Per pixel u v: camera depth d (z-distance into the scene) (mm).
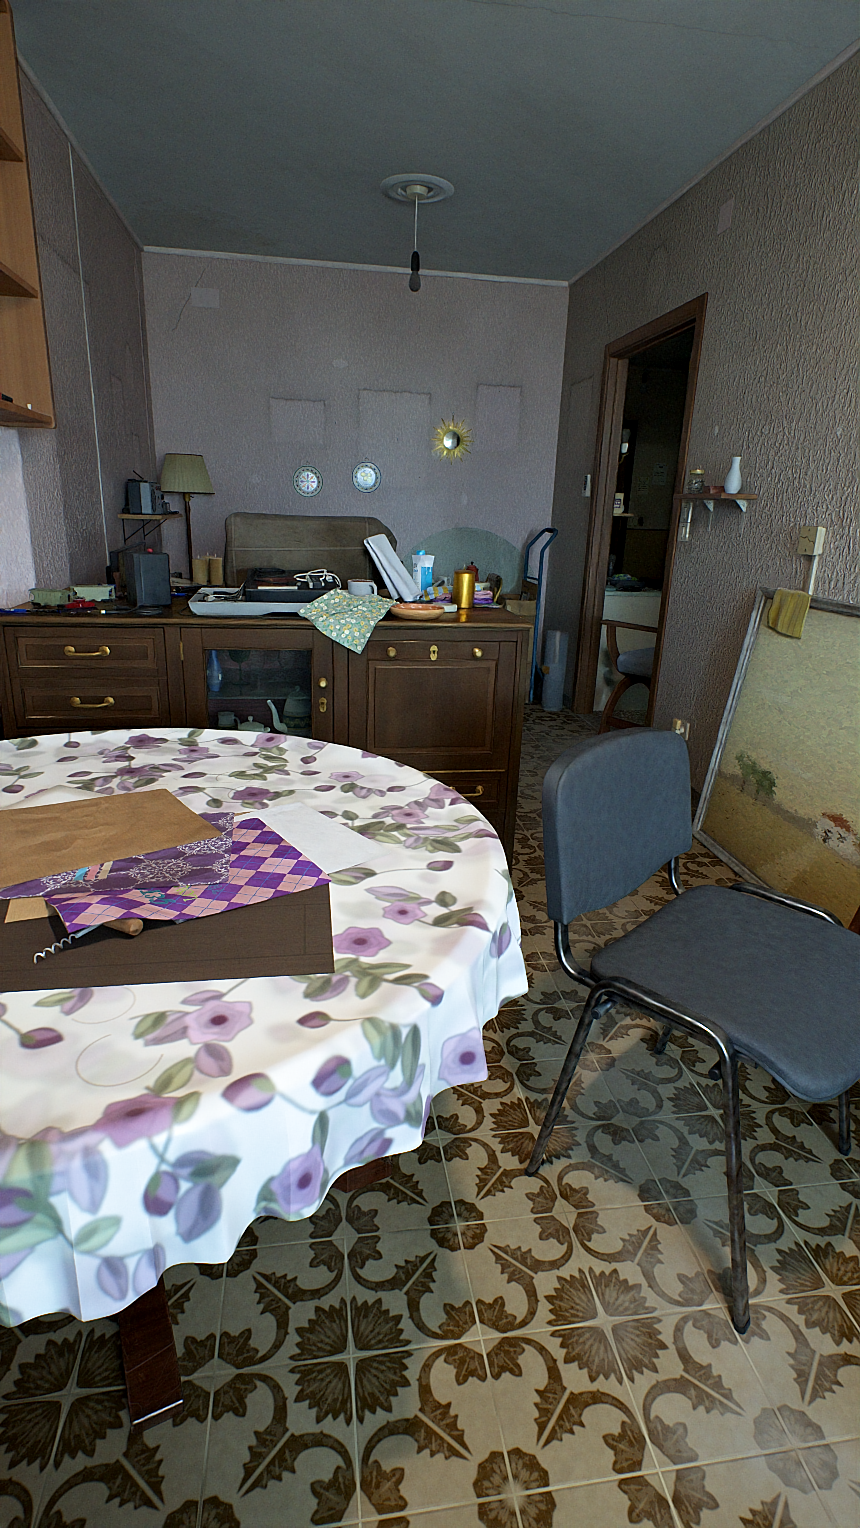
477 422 5057
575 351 4801
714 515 3200
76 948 831
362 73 2600
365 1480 1011
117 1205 575
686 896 1588
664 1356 1173
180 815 1184
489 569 5369
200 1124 598
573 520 4885
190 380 4727
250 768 1413
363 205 3748
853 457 2384
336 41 2425
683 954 1381
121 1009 737
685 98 2684
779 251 2737
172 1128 591
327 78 2639
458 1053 812
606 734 1499
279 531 2412
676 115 2800
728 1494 1010
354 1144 711
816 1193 1467
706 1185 1476
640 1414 1097
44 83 2736
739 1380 1144
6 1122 599
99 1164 566
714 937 1439
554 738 4345
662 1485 1017
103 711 2062
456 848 1109
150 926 879
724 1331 1213
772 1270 1314
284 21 2334
